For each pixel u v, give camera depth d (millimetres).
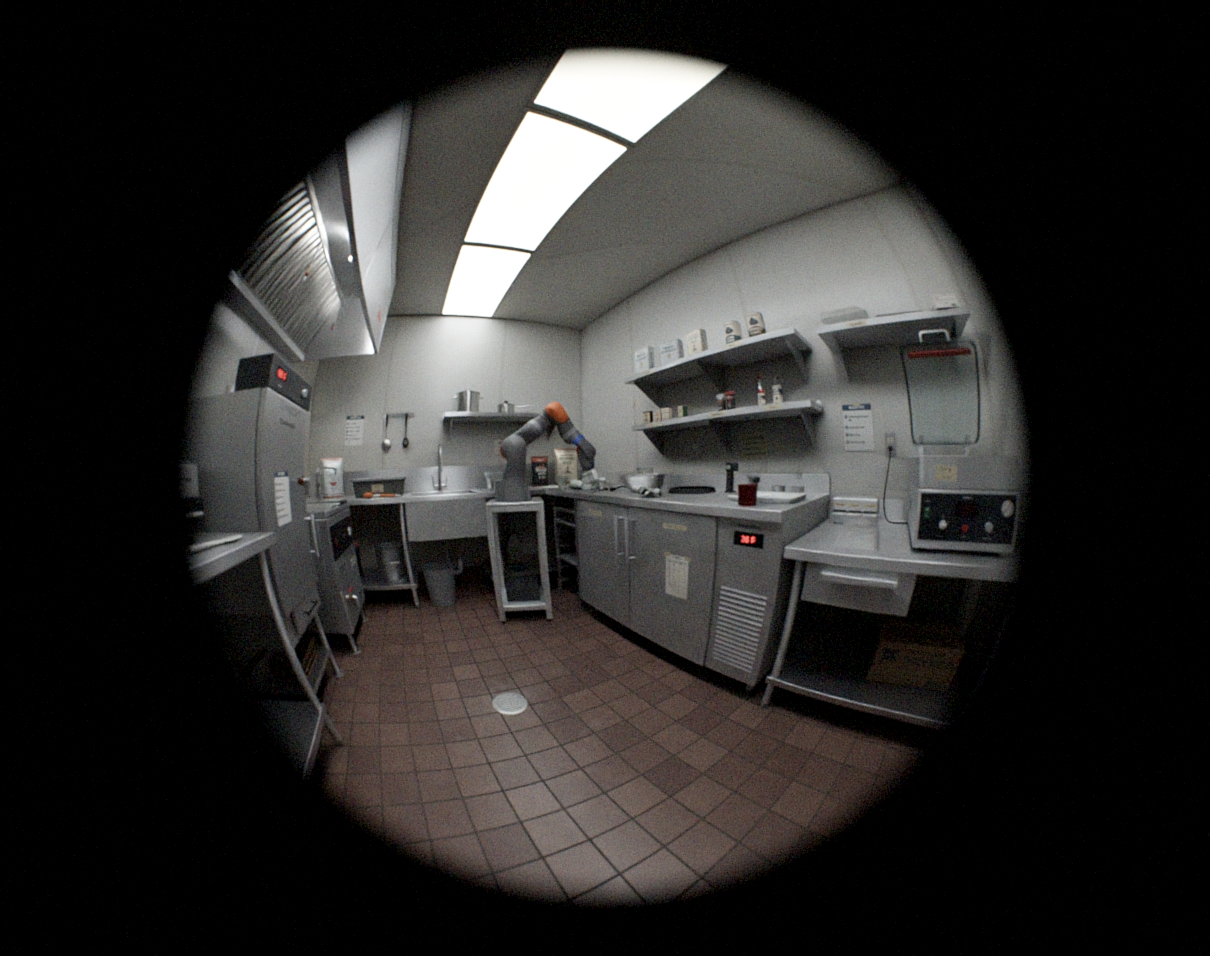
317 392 1782
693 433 2154
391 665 1138
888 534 772
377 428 2235
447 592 2115
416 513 1971
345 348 1500
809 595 812
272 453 554
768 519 964
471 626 1837
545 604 2027
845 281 985
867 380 1044
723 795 484
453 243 1454
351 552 1502
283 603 500
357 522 2117
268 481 524
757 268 1476
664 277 2214
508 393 2984
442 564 2319
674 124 588
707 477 2049
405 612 1848
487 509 1908
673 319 2202
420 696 966
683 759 715
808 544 884
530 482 3126
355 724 583
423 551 2512
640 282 2353
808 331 1301
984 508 293
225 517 352
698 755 722
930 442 671
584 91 404
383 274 1180
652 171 972
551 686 1262
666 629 1415
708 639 1205
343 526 1391
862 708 510
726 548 1144
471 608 2136
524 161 832
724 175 905
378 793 318
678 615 1348
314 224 527
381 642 1335
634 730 929
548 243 1708
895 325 691
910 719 321
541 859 268
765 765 565
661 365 1953
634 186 1120
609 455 3040
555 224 1474
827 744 531
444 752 652
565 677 1352
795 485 1492
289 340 954
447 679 1175
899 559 526
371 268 897
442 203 1002
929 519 479
